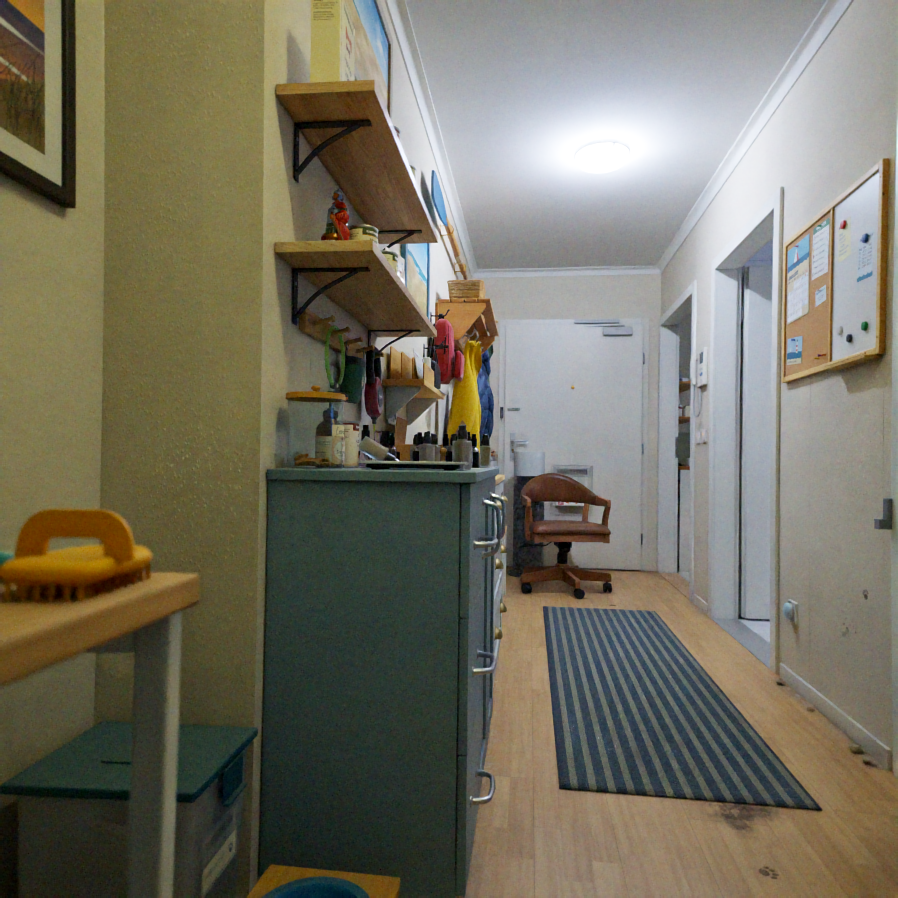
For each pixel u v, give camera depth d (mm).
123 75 1338
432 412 3565
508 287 5727
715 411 3896
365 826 1299
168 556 1315
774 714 2426
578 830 1641
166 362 1320
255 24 1308
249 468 1298
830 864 1535
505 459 5671
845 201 2311
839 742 2200
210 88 1317
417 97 2943
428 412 3425
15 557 509
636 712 2400
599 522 5575
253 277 1303
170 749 573
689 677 2803
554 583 4923
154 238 1326
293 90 1350
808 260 2594
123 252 1333
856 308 2216
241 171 1308
